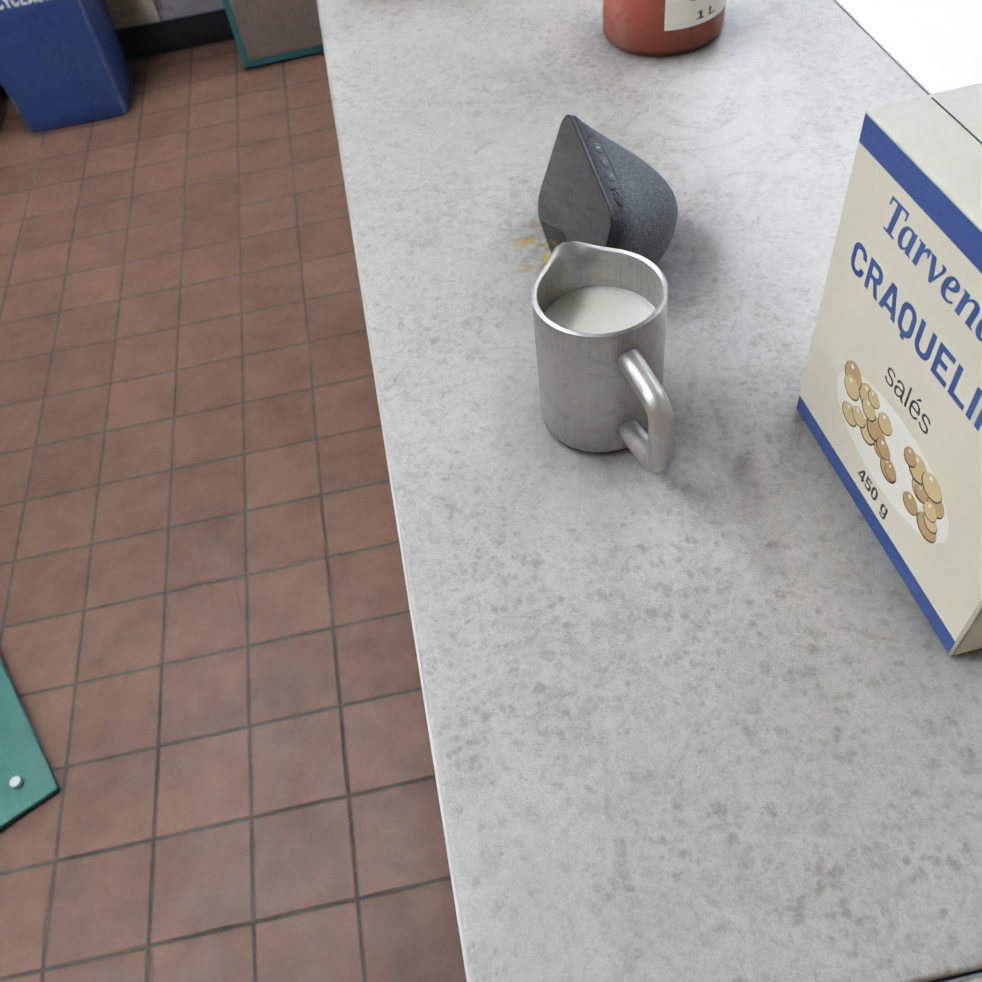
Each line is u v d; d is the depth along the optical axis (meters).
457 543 0.529
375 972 1.232
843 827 0.408
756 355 0.596
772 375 0.584
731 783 0.426
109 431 1.946
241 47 2.846
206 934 1.287
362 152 0.805
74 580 1.706
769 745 0.435
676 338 0.615
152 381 2.030
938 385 0.404
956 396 0.392
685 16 0.818
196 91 2.857
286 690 1.513
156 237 2.380
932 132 0.391
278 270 2.232
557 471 0.555
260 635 1.585
